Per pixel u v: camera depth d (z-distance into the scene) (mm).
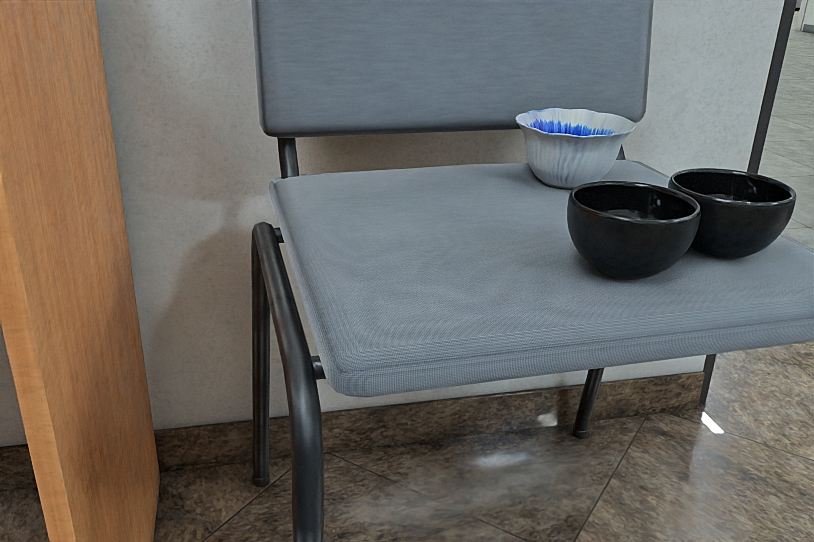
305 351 541
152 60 857
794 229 2076
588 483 1079
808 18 6935
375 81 800
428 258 605
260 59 770
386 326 495
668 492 1066
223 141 912
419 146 970
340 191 748
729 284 562
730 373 1367
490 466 1108
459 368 469
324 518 1001
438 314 512
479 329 495
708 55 1009
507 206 721
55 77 585
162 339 1001
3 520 982
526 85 840
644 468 1113
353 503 1029
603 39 848
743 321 526
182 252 958
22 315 470
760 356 1427
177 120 890
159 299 977
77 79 669
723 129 1060
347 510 1016
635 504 1041
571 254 616
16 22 486
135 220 928
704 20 987
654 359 508
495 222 687
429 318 506
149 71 861
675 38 988
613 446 1160
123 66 853
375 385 457
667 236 520
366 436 1131
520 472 1097
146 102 874
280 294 621
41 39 549
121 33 838
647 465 1120
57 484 525
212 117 898
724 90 1036
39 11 549
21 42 495
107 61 847
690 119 1042
